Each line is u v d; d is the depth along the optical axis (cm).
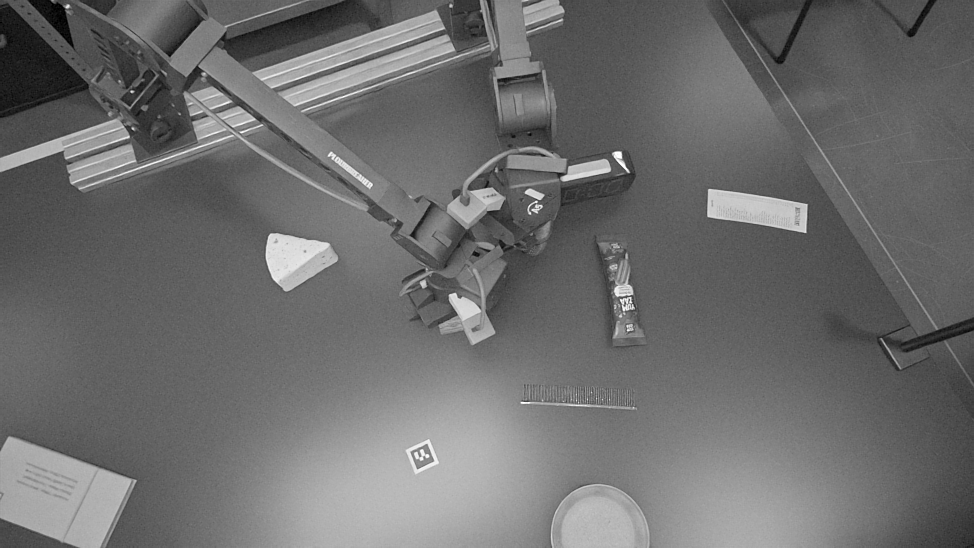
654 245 114.8
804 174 119.2
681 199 117.7
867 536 99.2
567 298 111.8
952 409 105.3
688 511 100.5
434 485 102.0
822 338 109.2
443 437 104.3
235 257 114.6
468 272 84.9
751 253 114.2
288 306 111.6
